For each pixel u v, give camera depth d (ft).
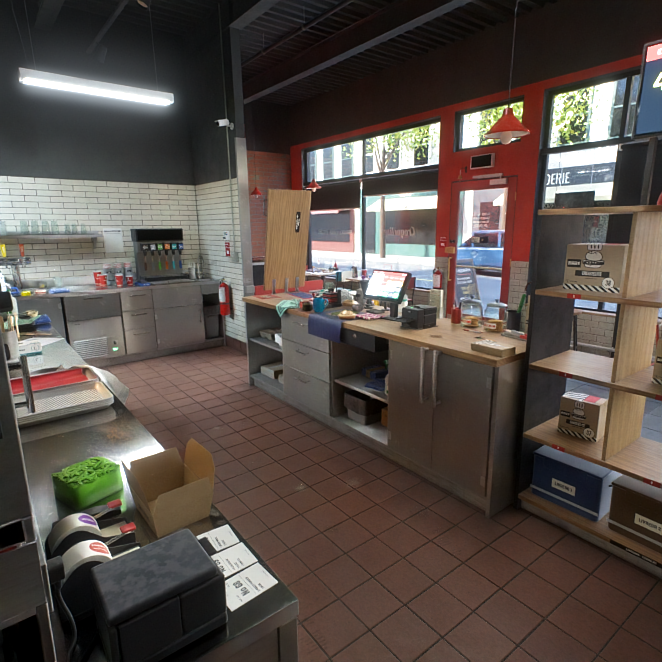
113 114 18.312
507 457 8.375
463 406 8.359
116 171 18.703
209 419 12.756
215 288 19.720
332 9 15.454
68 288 17.484
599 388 14.812
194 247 21.155
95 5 16.689
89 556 2.685
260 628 2.664
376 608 6.444
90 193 18.279
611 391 7.016
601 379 7.135
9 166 16.626
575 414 8.036
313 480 9.646
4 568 1.815
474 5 17.042
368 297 11.058
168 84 19.348
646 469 7.013
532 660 5.684
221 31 16.677
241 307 18.816
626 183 16.062
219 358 18.628
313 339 11.888
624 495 7.274
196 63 18.747
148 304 18.132
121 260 19.369
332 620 6.258
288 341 12.893
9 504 1.787
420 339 9.043
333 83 26.060
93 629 2.628
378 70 23.669
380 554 7.478
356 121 25.743
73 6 16.726
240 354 19.172
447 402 8.643
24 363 2.712
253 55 19.658
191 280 19.293
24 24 16.255
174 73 19.420
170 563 2.551
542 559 7.349
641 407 7.839
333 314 11.534
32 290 16.344
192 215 20.866
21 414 5.437
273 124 30.140
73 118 17.539
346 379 11.581
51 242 17.765
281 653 2.799
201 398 14.319
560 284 8.169
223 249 19.357
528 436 8.181
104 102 18.062
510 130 7.718
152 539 3.358
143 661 2.352
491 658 5.710
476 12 17.422
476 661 5.671
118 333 17.677
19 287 16.684
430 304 11.074
